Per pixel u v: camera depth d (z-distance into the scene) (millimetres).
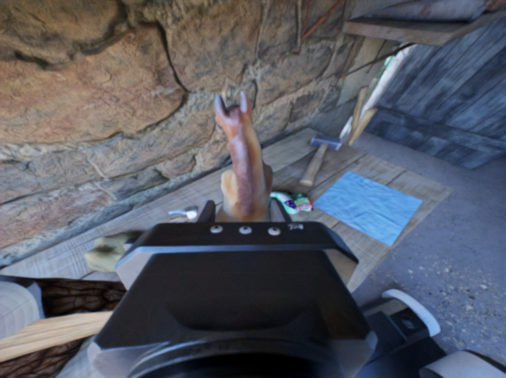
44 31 250
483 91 1328
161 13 304
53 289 204
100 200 475
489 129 1416
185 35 333
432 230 1293
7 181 332
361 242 449
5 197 350
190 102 426
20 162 329
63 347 313
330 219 488
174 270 79
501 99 1305
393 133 1825
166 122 423
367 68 747
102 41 280
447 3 430
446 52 1328
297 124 770
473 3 413
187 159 539
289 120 712
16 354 222
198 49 355
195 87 404
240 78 457
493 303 1042
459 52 1297
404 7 466
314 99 699
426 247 1219
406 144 1812
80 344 340
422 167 1666
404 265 1150
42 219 423
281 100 604
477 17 439
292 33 452
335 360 58
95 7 260
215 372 50
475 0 410
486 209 1395
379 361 774
